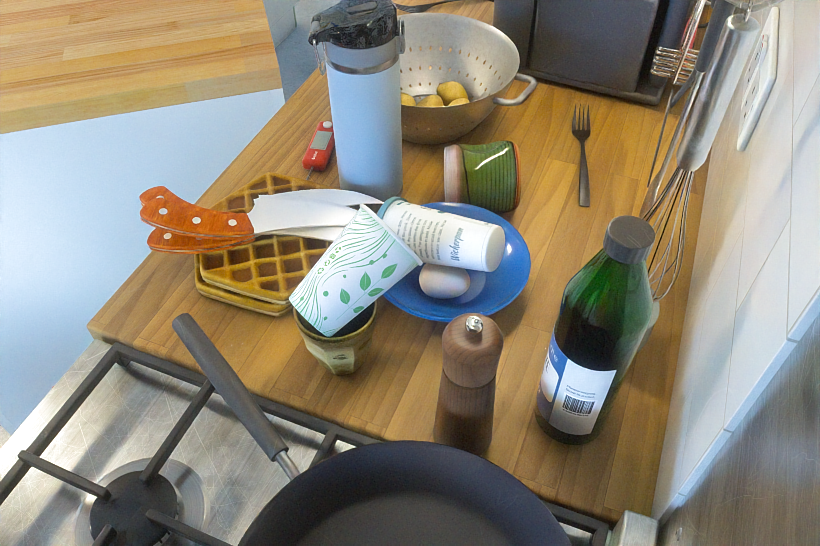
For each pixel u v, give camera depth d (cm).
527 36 98.1
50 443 64.0
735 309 49.7
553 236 81.5
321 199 78.2
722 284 57.4
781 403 35.1
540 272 77.6
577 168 89.9
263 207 74.5
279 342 71.3
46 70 103.9
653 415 65.1
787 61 56.5
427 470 55.0
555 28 95.6
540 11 94.8
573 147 92.9
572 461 62.0
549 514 50.2
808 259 35.7
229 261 74.2
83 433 64.7
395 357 69.9
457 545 53.1
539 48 98.9
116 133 104.3
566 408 58.5
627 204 85.2
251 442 64.1
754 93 63.5
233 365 69.4
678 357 69.2
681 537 47.7
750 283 47.4
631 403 66.0
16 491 60.8
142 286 76.6
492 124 96.6
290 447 63.7
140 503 57.4
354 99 71.4
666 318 73.0
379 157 77.4
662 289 75.8
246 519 59.1
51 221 113.1
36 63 105.3
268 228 72.9
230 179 89.0
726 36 40.6
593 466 61.7
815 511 26.9
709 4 119.3
